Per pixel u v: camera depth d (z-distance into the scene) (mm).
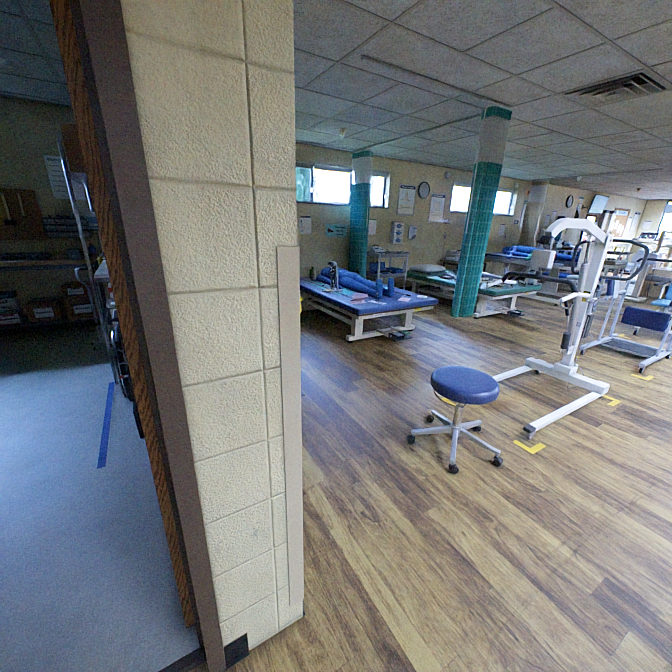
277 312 752
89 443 2039
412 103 3089
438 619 1189
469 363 3405
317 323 4565
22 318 3578
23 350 3367
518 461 2004
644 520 1624
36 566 1322
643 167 5816
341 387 2827
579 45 2023
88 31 454
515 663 1076
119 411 2379
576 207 9359
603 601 1264
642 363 3248
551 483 1840
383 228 6098
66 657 1055
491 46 2065
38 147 3460
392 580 1314
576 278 7547
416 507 1655
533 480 1857
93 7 450
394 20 1825
